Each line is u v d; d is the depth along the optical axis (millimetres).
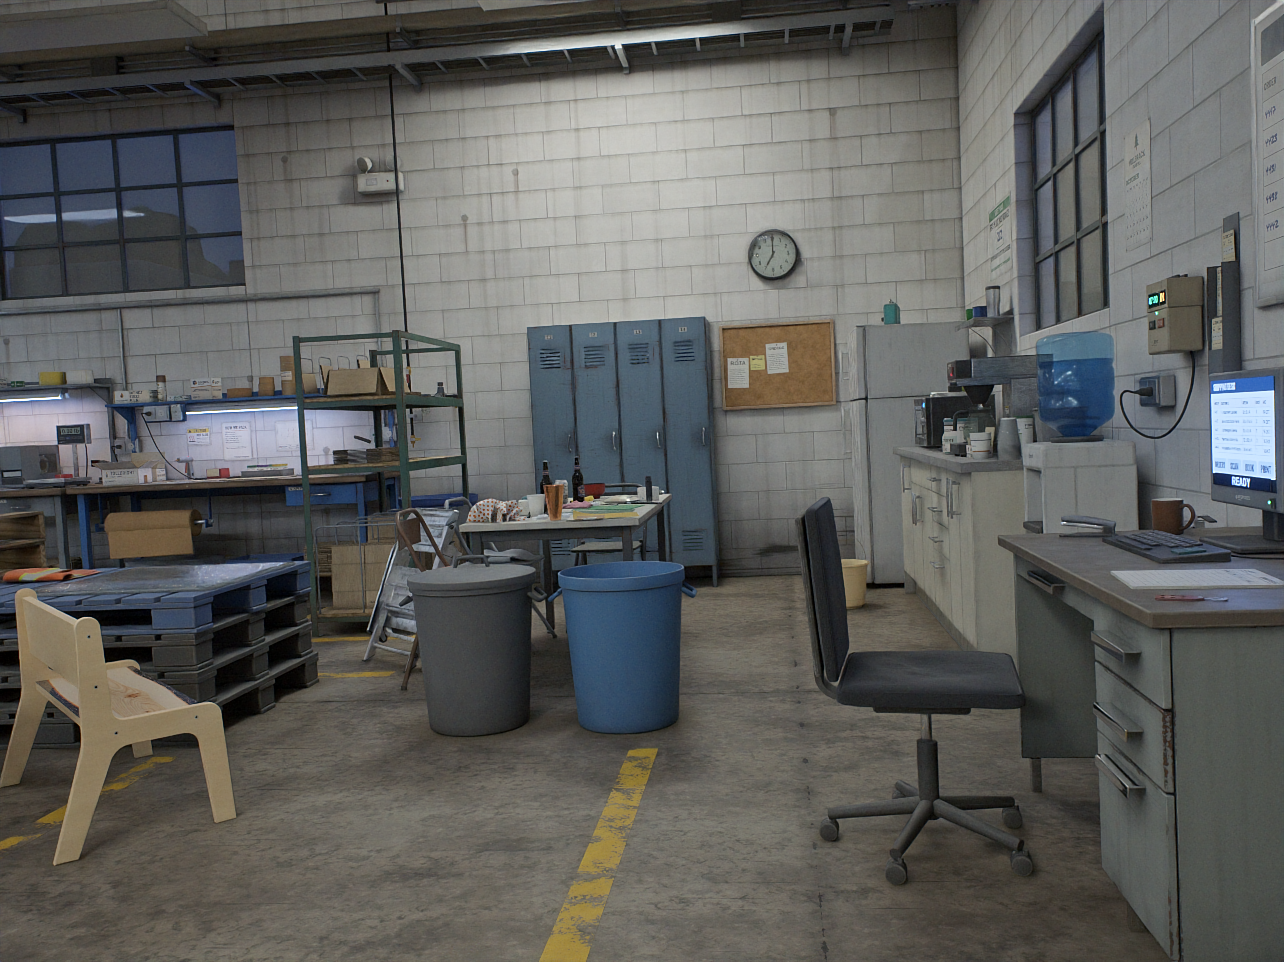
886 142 7524
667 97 7674
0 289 8413
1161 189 3760
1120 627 2141
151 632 4080
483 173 7852
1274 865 1918
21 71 8118
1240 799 1918
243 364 8139
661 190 7716
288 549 8184
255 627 4546
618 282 7788
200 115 8064
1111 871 2279
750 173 7639
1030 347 5700
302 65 7565
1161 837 1965
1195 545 2568
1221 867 1928
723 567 7822
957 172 7482
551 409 7413
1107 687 2245
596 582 3887
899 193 7533
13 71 8127
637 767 3565
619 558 7420
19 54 7823
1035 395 4765
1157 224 3810
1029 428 4594
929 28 7449
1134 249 4053
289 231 8040
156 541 7529
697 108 7655
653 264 7752
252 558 7960
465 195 7876
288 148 8004
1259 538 2683
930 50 7456
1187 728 1921
